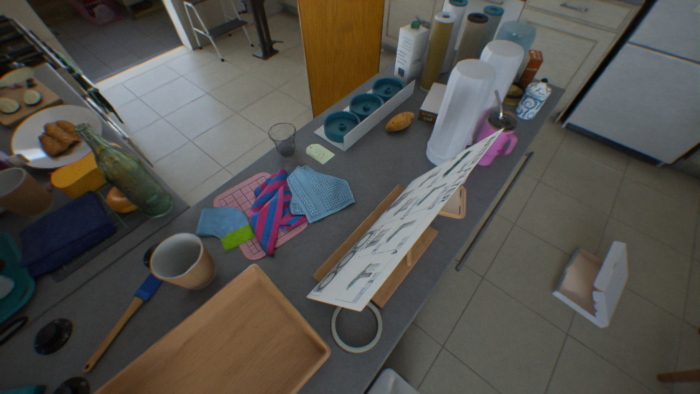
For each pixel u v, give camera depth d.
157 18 3.542
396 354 1.339
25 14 2.012
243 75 2.744
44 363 0.544
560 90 1.049
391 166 0.835
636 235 1.689
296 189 0.765
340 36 1.731
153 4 3.724
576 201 1.839
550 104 1.000
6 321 0.590
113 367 0.540
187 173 2.016
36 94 1.024
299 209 0.726
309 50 1.767
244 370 0.531
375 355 0.549
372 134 0.917
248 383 0.519
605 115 1.948
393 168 0.830
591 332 1.381
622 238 1.678
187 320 0.544
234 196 0.774
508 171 0.819
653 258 1.601
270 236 0.690
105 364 0.543
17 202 0.677
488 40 0.938
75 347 0.560
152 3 3.743
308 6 1.568
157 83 2.686
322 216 0.726
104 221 0.694
